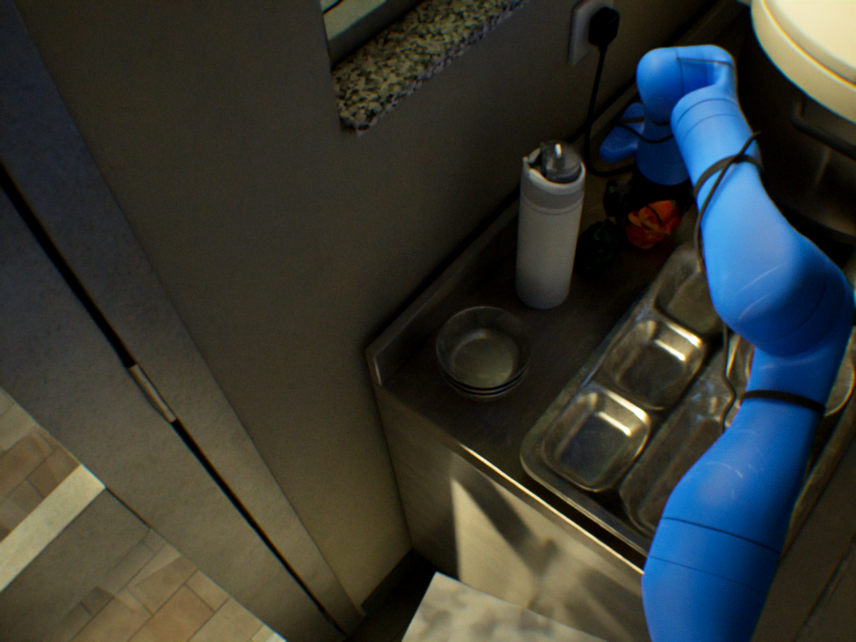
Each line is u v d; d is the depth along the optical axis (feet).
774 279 1.806
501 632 2.855
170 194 1.904
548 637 2.833
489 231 3.406
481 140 3.034
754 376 2.046
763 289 1.820
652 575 1.798
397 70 2.356
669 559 1.769
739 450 1.845
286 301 2.588
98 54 1.507
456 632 2.866
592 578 3.284
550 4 2.853
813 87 2.978
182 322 2.195
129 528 2.631
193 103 1.795
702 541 1.731
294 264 2.508
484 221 3.475
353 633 5.605
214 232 2.116
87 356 2.024
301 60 2.002
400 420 3.480
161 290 2.050
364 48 2.423
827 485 3.135
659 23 3.826
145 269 1.958
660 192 3.189
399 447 3.806
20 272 1.695
